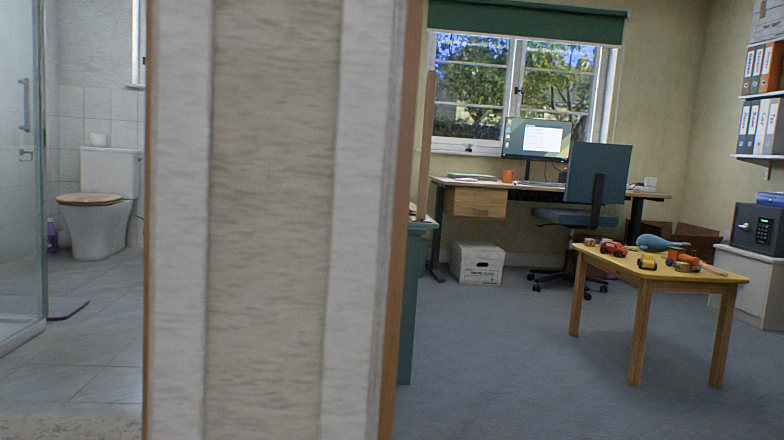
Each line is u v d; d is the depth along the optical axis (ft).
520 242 15.203
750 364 8.733
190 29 2.250
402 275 2.882
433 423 6.149
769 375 8.313
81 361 7.140
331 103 2.392
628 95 14.898
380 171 2.398
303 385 2.557
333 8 2.338
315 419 2.585
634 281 7.679
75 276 11.156
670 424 6.513
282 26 2.330
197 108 2.295
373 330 2.505
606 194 11.826
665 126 15.109
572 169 11.610
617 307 11.631
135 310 9.307
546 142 13.766
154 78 2.311
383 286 2.616
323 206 2.450
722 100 14.017
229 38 2.318
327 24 2.345
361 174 2.393
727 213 13.610
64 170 13.877
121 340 7.942
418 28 2.717
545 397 7.014
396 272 2.878
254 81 2.351
